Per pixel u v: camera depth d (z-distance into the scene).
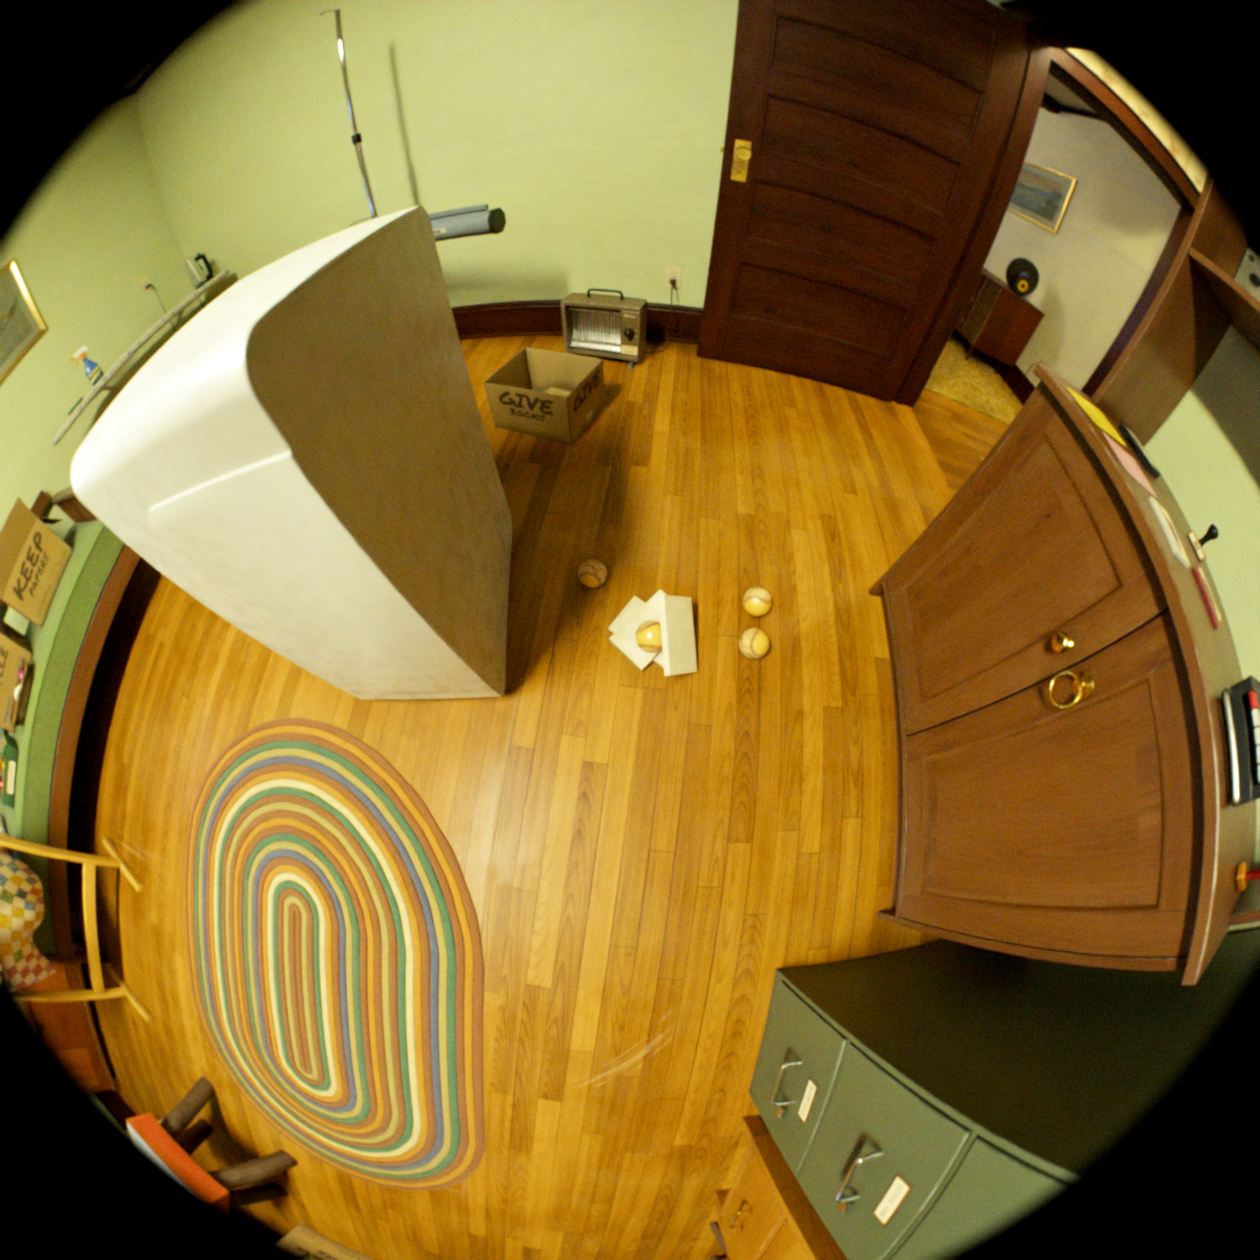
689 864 0.779
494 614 0.894
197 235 0.725
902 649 0.882
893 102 0.401
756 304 1.327
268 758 0.821
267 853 0.700
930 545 0.795
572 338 1.537
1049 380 0.367
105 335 0.551
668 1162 0.366
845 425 1.441
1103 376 0.998
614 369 1.546
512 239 1.257
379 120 0.614
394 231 0.324
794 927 0.702
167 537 0.271
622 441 1.331
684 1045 0.570
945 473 1.363
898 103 0.396
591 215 1.159
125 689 0.839
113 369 0.590
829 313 1.274
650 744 0.900
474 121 0.727
